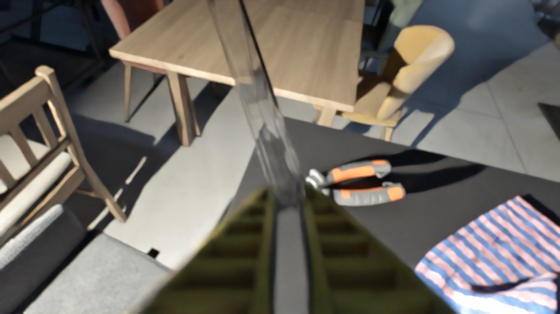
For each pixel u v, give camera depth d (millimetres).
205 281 77
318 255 78
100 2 2984
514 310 287
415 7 1703
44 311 653
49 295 676
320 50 1218
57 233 687
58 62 1971
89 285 694
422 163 471
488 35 3426
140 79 2210
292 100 2227
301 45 1230
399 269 72
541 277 313
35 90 800
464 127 2220
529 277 353
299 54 1179
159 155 1743
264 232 90
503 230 396
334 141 484
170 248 1379
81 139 1764
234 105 2119
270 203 110
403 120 2202
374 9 3602
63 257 723
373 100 1522
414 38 1470
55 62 1967
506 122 2317
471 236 385
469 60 2957
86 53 2046
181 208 1525
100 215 1454
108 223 1430
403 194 393
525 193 450
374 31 2078
